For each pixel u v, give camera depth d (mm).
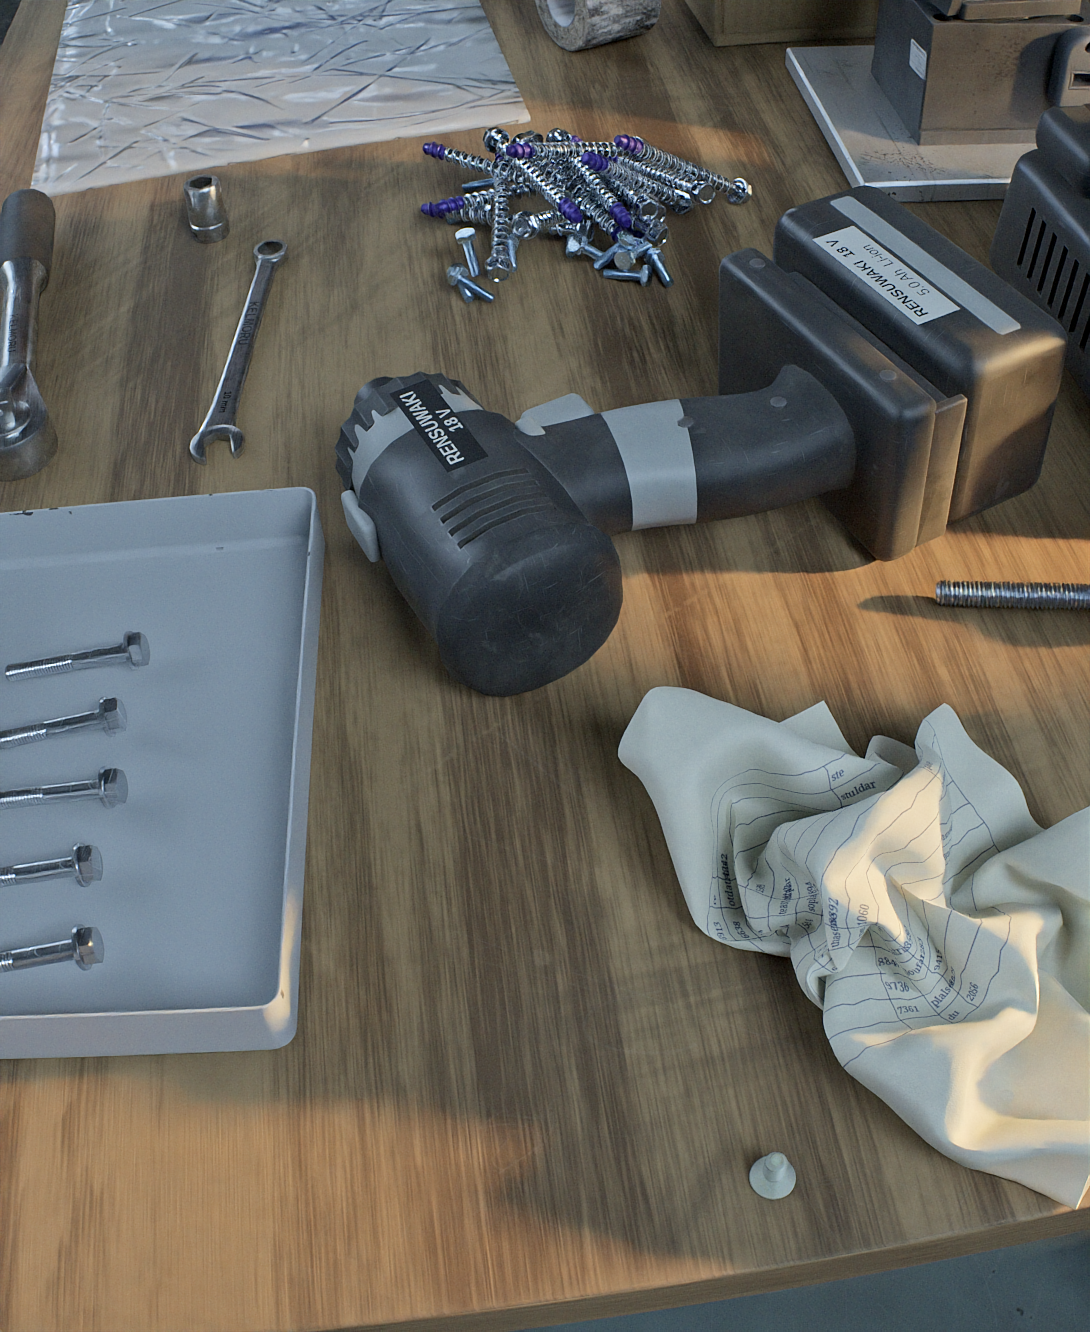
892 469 462
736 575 499
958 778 421
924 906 359
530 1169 358
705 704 398
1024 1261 909
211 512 504
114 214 688
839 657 472
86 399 583
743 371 527
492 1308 334
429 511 440
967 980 357
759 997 389
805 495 483
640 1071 376
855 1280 908
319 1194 355
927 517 487
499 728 457
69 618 495
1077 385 569
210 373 591
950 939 356
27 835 432
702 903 394
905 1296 899
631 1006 389
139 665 471
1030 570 497
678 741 391
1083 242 534
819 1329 887
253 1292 337
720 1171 356
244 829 432
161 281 642
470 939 405
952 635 477
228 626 489
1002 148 682
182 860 425
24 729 448
